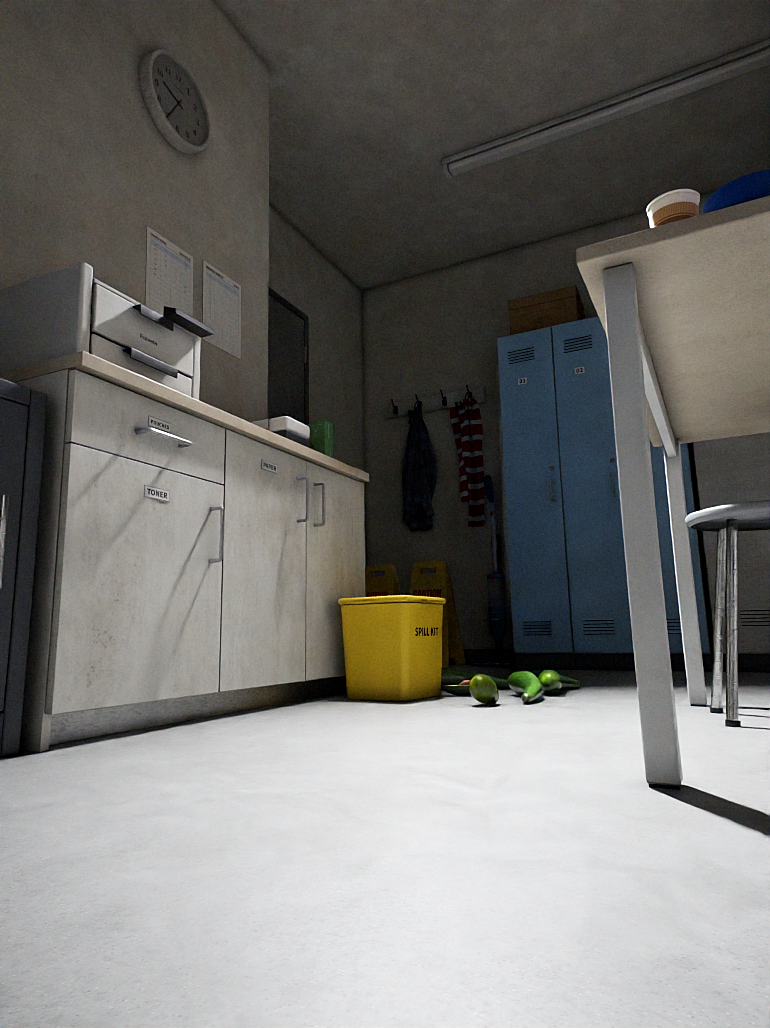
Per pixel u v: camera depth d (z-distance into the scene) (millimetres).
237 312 2582
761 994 373
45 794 881
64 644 1261
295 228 4097
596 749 1113
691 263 964
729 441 3170
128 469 1437
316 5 2688
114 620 1367
